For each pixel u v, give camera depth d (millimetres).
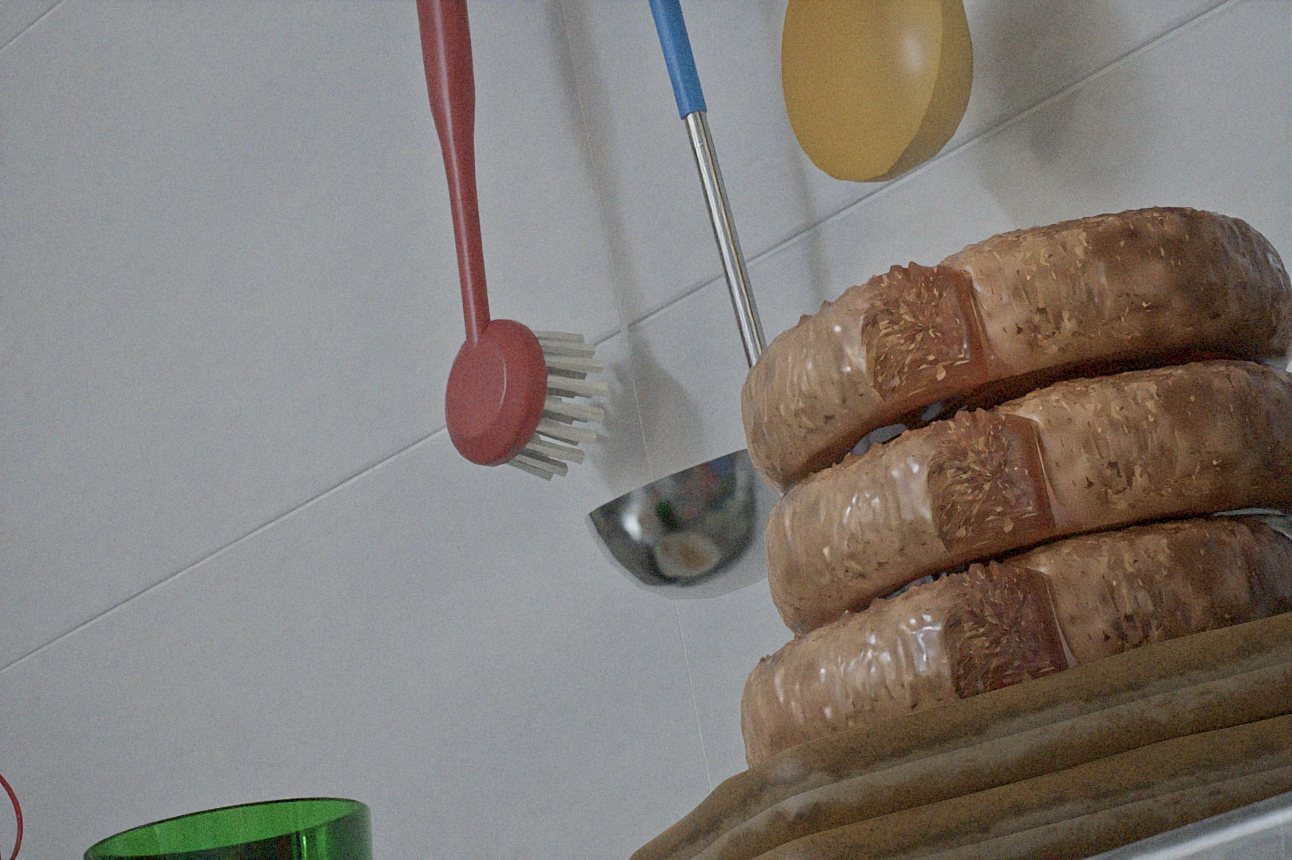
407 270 1560
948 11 1225
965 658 641
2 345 1824
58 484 1773
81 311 1767
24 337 1808
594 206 1463
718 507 1249
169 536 1692
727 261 1342
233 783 1637
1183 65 1222
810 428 694
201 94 1696
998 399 689
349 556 1579
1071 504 657
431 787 1522
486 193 1519
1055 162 1265
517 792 1476
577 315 1467
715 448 1395
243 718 1634
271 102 1650
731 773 1375
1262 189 1192
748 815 642
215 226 1679
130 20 1750
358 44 1599
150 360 1715
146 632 1702
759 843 638
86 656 1742
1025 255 675
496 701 1491
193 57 1704
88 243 1766
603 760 1435
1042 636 645
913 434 664
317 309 1610
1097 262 673
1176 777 608
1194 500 659
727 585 1271
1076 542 655
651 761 1412
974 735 621
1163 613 647
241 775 1632
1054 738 618
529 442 1393
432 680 1526
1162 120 1228
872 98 1284
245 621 1638
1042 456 660
